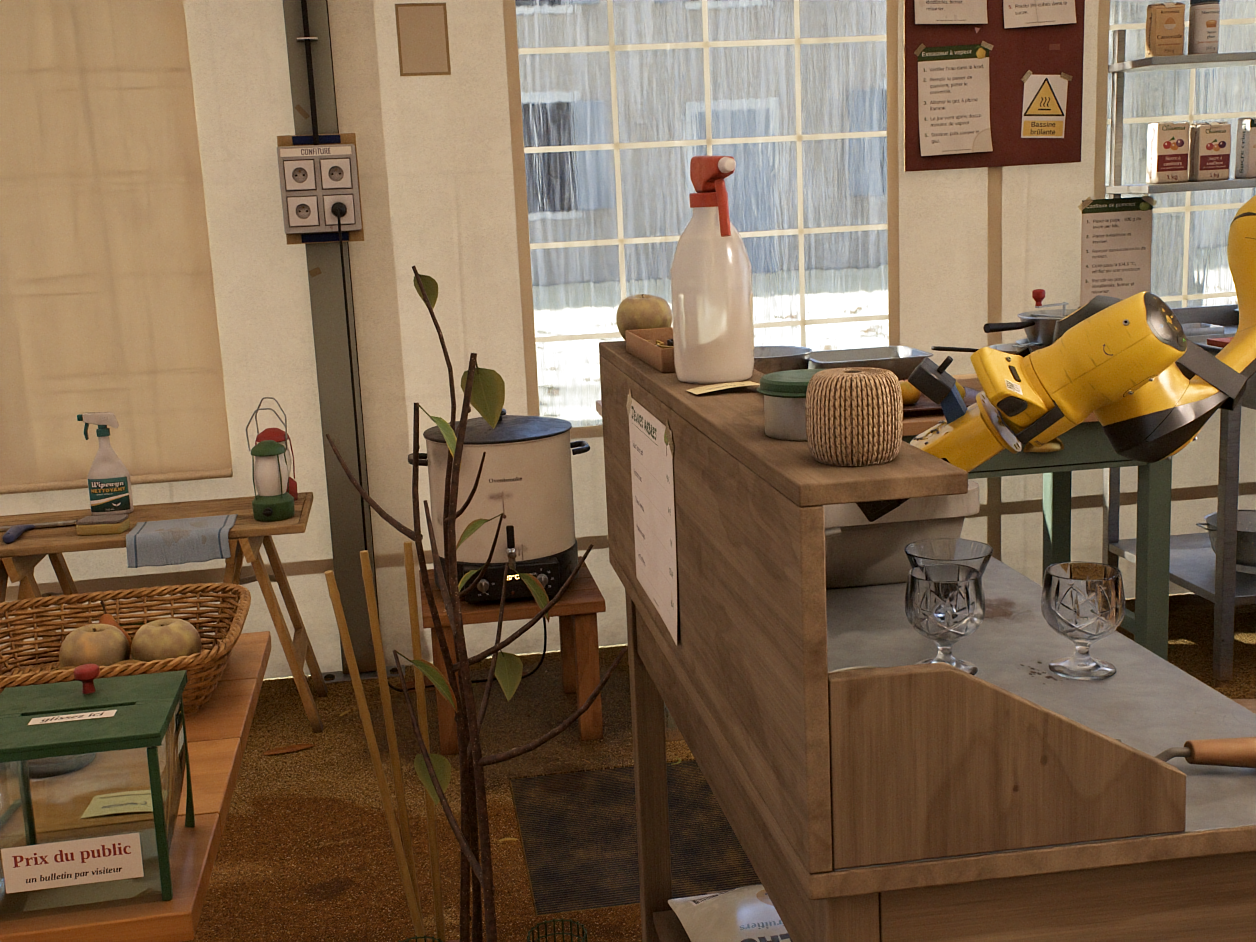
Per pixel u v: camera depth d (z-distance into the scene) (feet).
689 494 4.987
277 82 12.524
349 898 9.222
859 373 3.762
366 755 11.535
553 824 10.137
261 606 13.333
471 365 3.800
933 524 6.257
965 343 13.936
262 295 12.828
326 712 12.539
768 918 6.697
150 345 12.715
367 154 12.760
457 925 8.815
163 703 4.192
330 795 10.807
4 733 4.024
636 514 6.188
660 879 7.345
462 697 6.835
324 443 12.977
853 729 3.708
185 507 12.466
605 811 10.290
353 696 12.902
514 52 12.795
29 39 12.140
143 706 4.176
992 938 3.958
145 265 12.590
